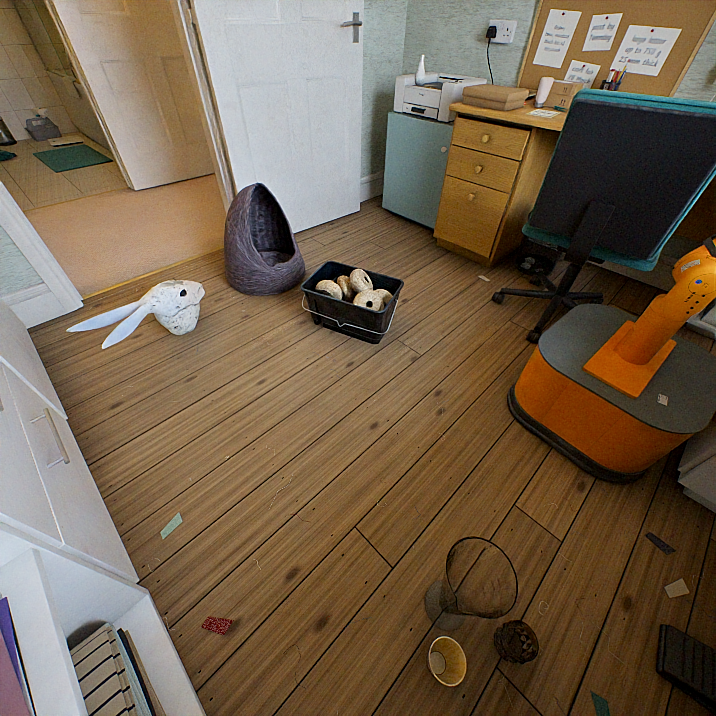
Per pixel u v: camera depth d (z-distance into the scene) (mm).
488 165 1655
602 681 758
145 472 1083
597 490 1063
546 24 1662
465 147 1704
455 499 1037
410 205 2278
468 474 1094
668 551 943
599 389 963
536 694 742
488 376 1390
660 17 1407
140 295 1744
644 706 732
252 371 1391
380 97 2283
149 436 1174
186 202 2583
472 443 1173
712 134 865
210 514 995
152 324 1586
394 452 1144
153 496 1030
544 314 1533
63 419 1105
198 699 691
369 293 1398
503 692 743
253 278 1693
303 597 858
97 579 654
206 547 935
